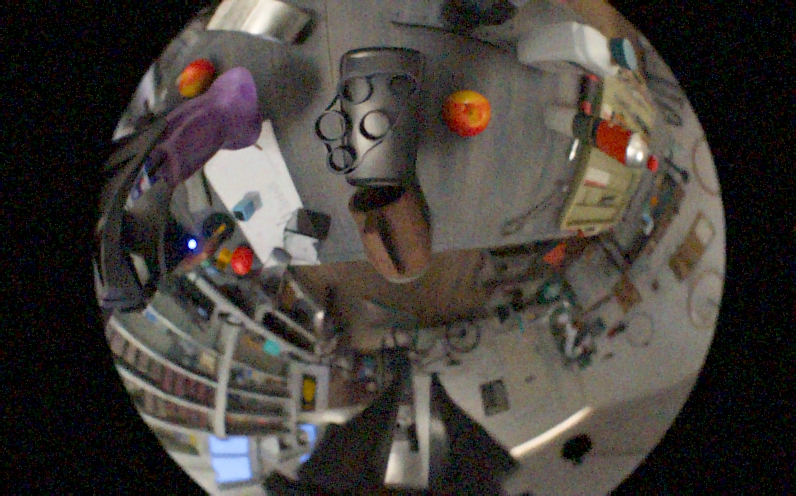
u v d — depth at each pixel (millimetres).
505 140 270
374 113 120
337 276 1911
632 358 862
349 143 138
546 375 2237
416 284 2141
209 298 710
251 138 114
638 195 336
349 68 89
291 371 1737
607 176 294
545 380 2171
